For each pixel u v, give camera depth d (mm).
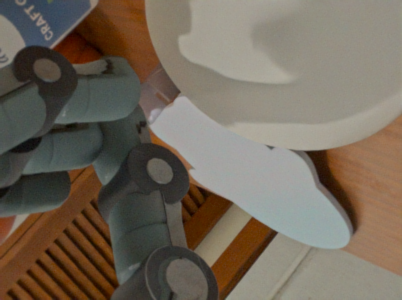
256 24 147
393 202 341
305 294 1718
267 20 144
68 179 195
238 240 1864
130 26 381
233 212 1951
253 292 1772
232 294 1791
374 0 126
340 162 345
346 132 186
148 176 178
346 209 378
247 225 1884
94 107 162
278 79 161
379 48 140
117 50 414
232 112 185
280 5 137
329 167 356
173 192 179
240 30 152
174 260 166
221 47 163
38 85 152
